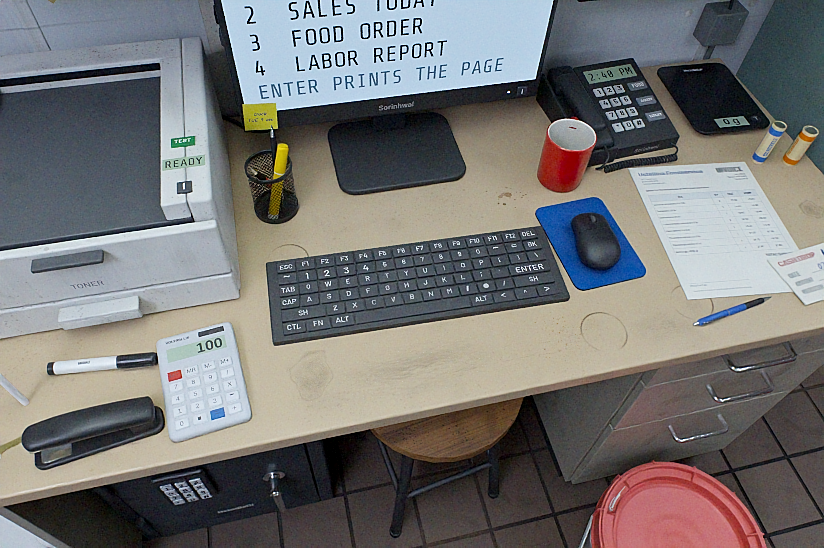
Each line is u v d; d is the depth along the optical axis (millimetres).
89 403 791
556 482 1507
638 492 1260
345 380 822
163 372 801
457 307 881
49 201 771
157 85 914
